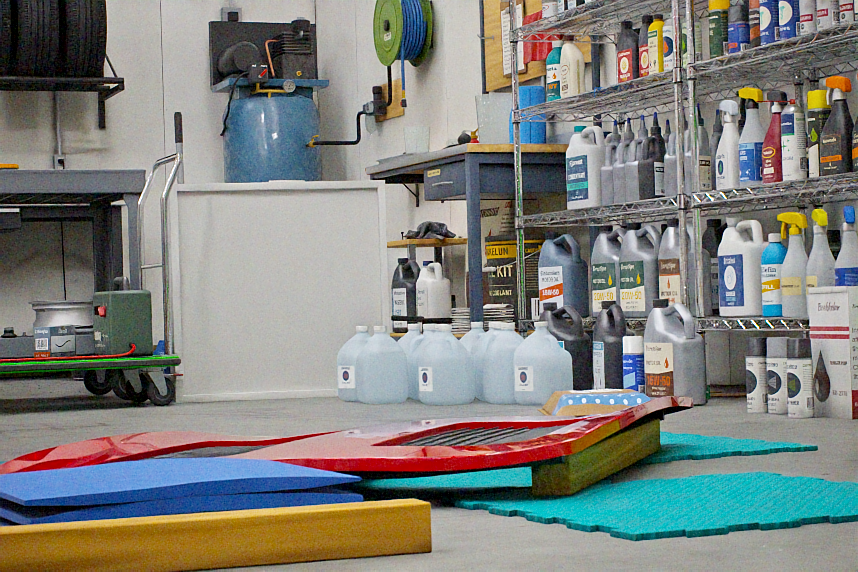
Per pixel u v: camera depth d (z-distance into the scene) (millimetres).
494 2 7893
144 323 6316
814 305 4742
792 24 5082
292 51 9724
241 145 9533
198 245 6516
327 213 6600
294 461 2926
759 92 5313
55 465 3336
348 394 6187
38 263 9705
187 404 6351
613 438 3272
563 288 6500
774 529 2506
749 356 4944
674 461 3582
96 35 9188
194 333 6509
